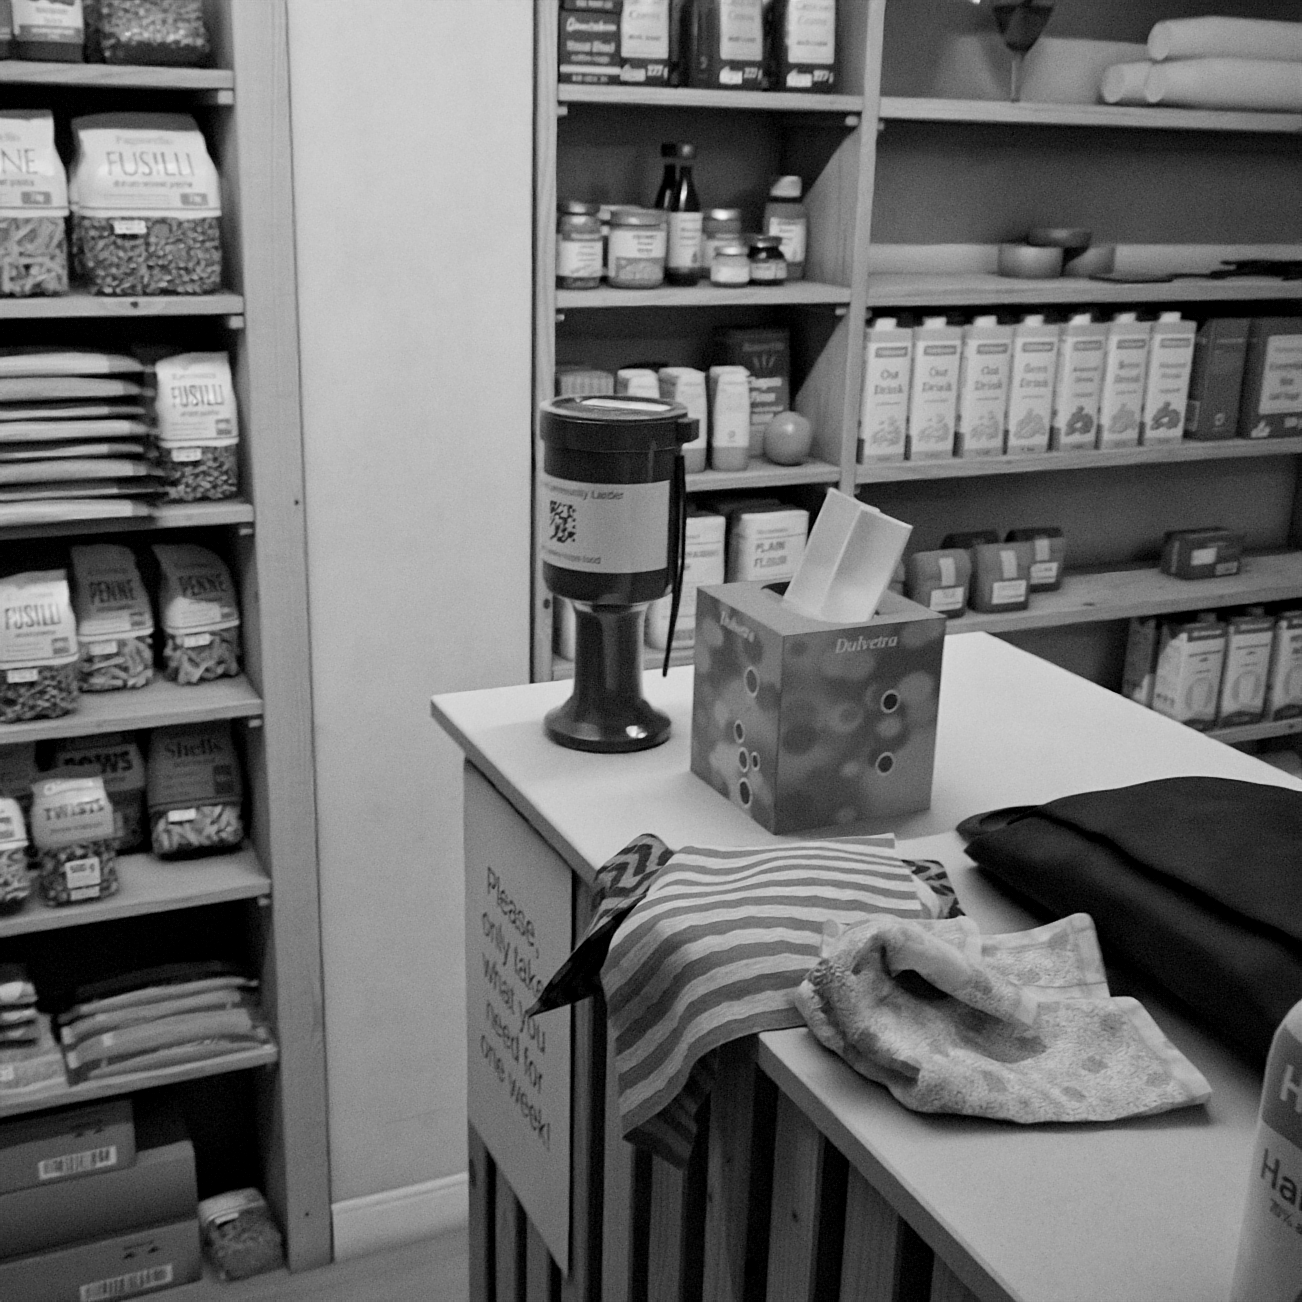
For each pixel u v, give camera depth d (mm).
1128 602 2736
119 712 2096
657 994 818
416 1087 2433
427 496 2179
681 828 990
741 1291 855
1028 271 2595
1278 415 2766
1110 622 3040
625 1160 985
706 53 2184
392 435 2135
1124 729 1180
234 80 1926
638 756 1103
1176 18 2724
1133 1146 688
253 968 2444
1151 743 1154
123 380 1993
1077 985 797
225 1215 2432
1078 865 828
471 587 2242
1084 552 2966
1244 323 2694
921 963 727
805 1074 734
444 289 2109
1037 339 2518
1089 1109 700
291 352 2038
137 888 2199
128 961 2417
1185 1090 706
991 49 2596
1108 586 2831
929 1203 647
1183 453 2691
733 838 978
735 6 2168
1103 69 2693
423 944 2369
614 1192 1008
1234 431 2751
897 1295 710
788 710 963
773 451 2404
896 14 2510
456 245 2099
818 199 2407
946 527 2823
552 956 1056
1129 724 1191
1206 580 2889
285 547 2105
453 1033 2433
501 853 1130
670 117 2406
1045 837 871
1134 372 2613
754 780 998
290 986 2285
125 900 2165
